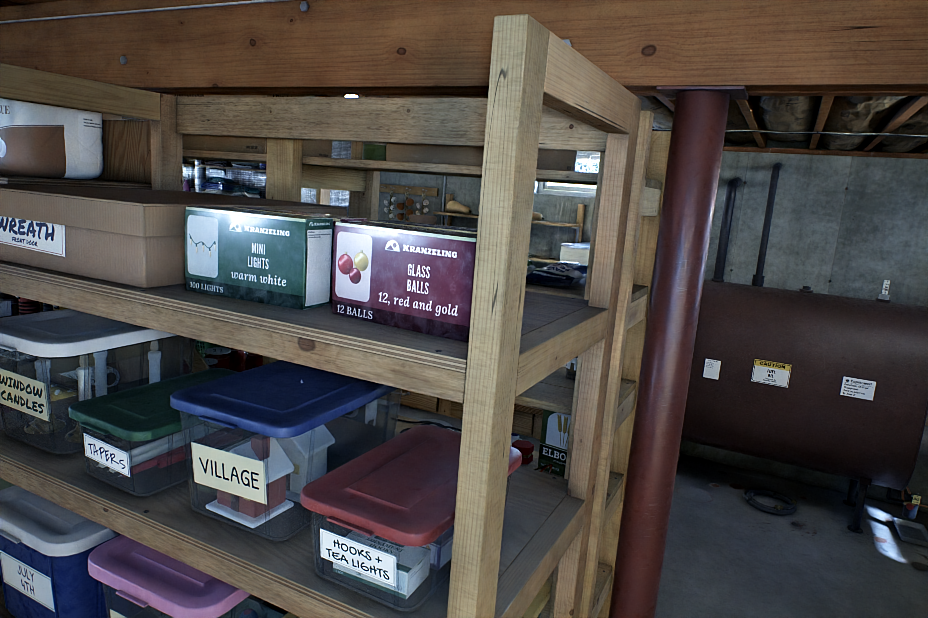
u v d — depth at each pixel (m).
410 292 0.824
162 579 1.102
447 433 1.116
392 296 0.839
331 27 1.388
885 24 0.944
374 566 0.832
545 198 5.097
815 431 3.780
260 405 0.984
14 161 1.469
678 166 1.116
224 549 0.942
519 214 0.686
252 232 0.925
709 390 4.024
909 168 3.994
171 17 1.601
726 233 4.155
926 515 4.140
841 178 4.165
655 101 2.871
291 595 0.889
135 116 1.507
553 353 0.868
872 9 0.949
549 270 1.518
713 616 2.953
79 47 1.775
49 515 1.270
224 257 0.953
